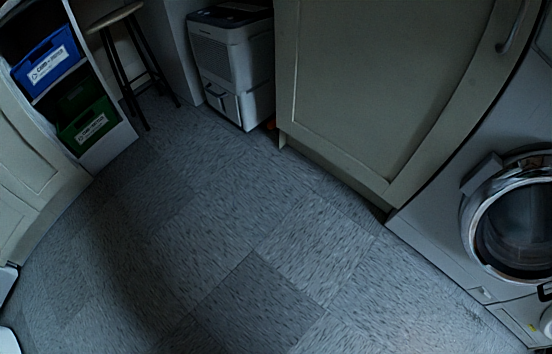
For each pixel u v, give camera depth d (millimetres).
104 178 865
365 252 684
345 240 710
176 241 718
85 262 655
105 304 578
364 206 772
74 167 689
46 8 419
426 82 316
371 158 561
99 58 903
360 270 653
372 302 594
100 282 620
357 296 609
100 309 564
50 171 595
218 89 833
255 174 854
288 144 921
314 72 498
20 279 550
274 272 663
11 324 389
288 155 897
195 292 628
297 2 367
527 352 280
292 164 874
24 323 430
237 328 571
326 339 545
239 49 597
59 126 623
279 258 687
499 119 234
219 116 1032
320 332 558
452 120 315
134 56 1086
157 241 716
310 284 640
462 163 351
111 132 804
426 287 597
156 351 512
